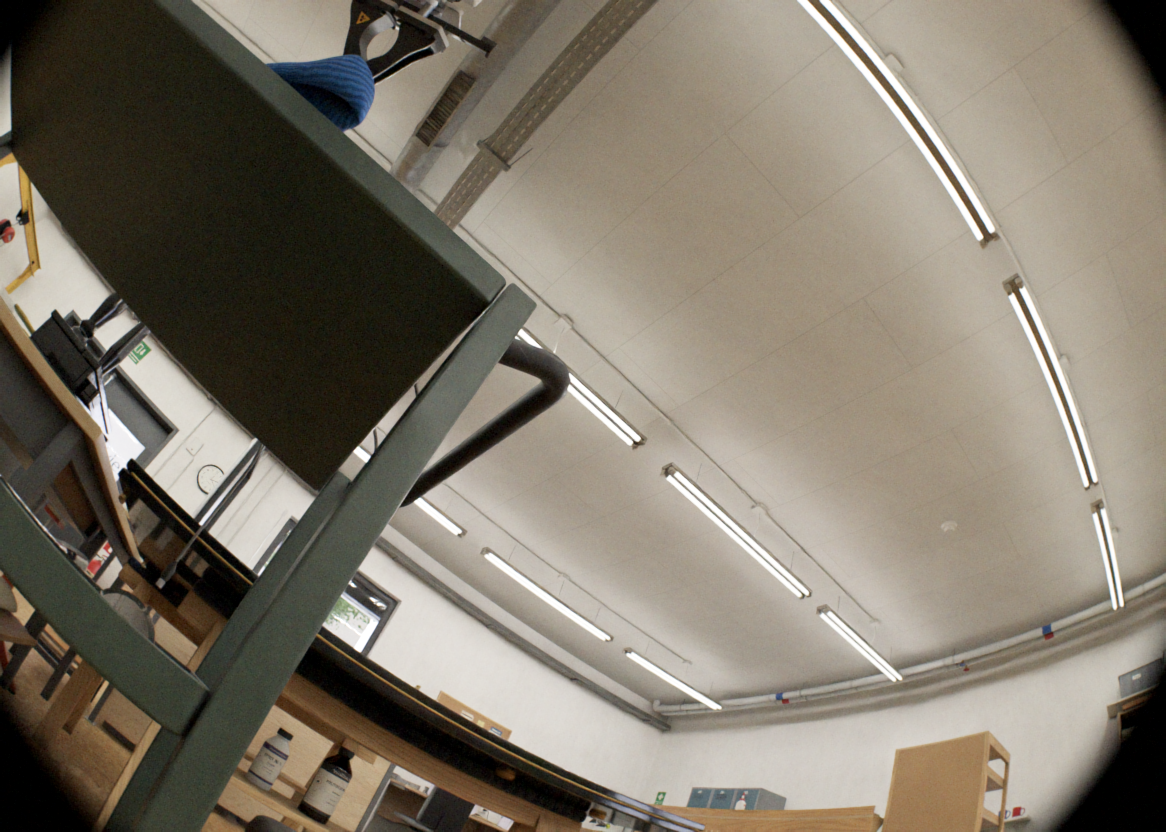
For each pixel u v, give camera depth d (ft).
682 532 13.484
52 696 4.411
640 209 8.719
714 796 15.380
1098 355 6.823
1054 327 6.996
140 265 1.694
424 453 0.987
